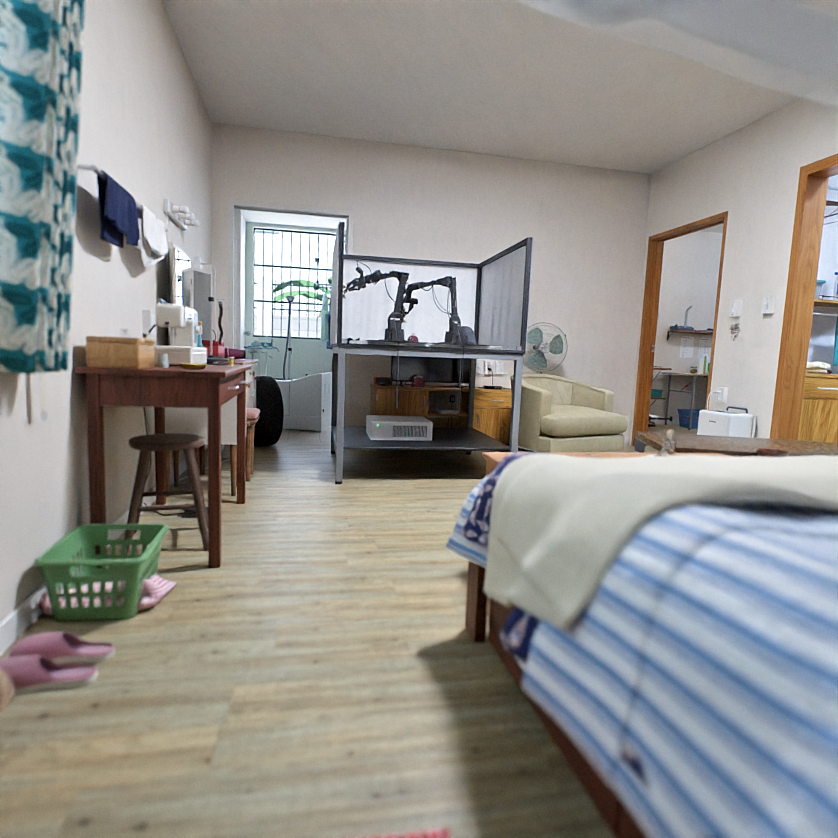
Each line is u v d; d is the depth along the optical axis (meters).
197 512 2.284
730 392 4.384
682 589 0.723
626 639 0.775
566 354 5.492
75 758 1.118
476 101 4.052
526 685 0.927
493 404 4.963
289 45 3.403
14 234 1.319
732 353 4.370
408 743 1.202
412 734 1.231
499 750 1.191
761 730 0.559
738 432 4.050
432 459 4.516
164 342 3.184
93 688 1.348
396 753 1.170
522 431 4.231
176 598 1.848
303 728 1.236
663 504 0.885
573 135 4.592
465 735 1.234
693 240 7.639
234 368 2.387
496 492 1.454
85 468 2.053
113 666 1.444
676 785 0.634
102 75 2.154
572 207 5.320
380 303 4.570
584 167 5.295
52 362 1.471
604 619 0.823
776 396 3.941
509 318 3.958
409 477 3.818
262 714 1.278
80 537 1.902
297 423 5.819
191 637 1.604
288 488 3.381
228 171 4.685
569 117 4.255
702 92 3.779
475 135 4.674
